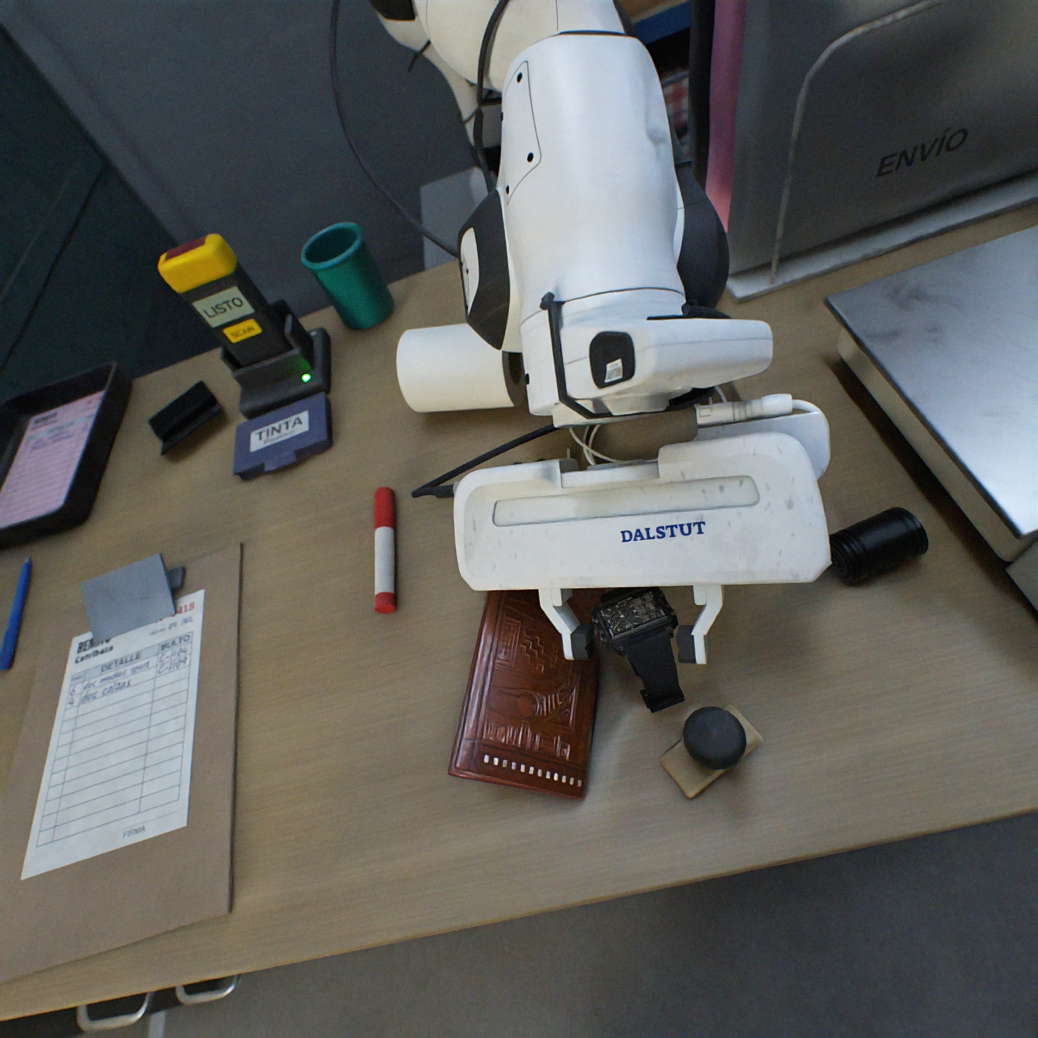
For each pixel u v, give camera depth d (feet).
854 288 1.404
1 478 2.377
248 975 3.539
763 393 1.571
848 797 1.052
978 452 1.108
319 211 6.168
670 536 0.933
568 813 1.163
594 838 1.128
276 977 3.492
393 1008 3.250
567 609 1.113
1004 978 2.673
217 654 1.598
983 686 1.085
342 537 1.715
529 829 1.167
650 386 0.783
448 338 1.652
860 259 1.712
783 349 1.631
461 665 1.396
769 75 1.318
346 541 1.703
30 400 2.524
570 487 0.993
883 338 1.305
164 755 1.474
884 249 1.698
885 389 1.362
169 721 1.524
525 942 3.244
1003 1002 2.635
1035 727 1.032
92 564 1.960
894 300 1.352
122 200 5.048
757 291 1.745
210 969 1.192
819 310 1.669
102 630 1.741
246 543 1.811
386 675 1.437
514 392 1.712
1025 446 1.089
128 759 1.497
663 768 1.159
